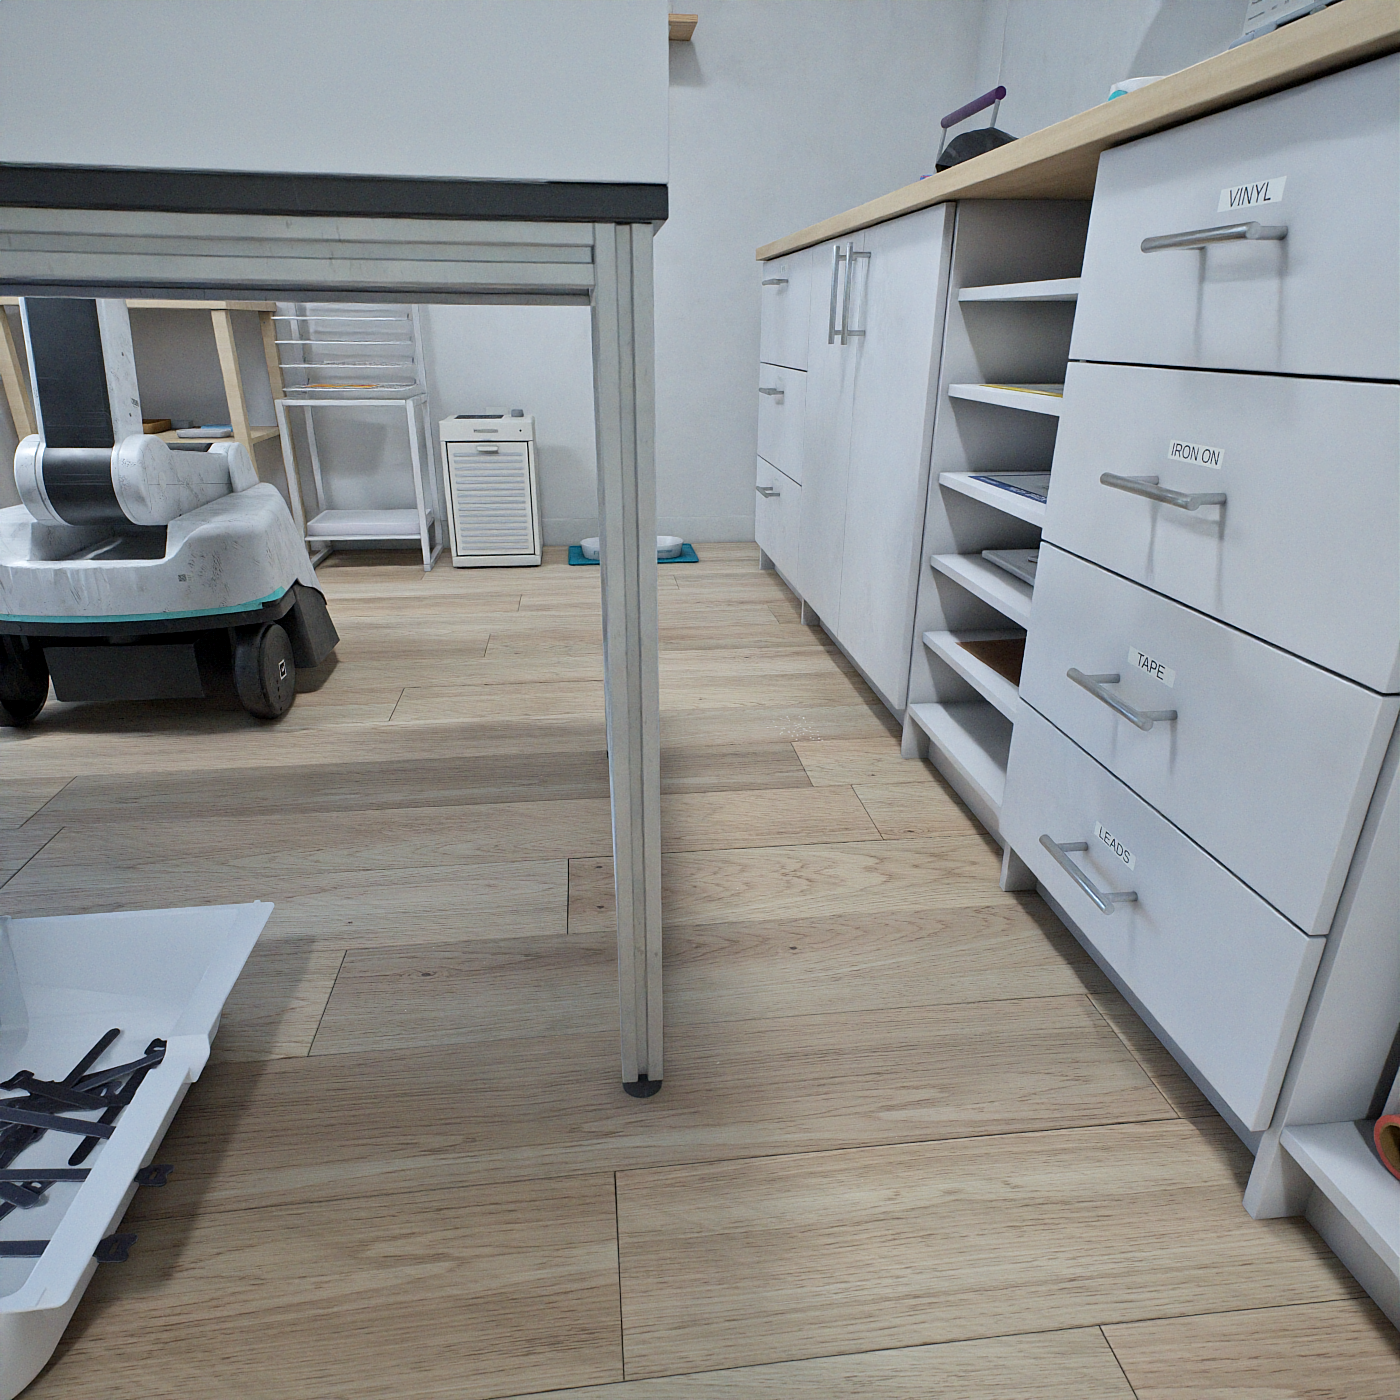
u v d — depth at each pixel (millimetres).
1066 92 2338
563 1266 762
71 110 563
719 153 2845
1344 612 659
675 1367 691
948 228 1339
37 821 1434
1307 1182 796
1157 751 879
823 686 1982
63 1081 928
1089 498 979
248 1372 688
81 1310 731
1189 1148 876
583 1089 936
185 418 2947
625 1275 756
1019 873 1257
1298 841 710
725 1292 743
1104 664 963
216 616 1669
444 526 3158
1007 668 1393
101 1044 971
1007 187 1212
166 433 2739
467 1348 703
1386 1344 714
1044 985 1087
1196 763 824
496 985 1081
